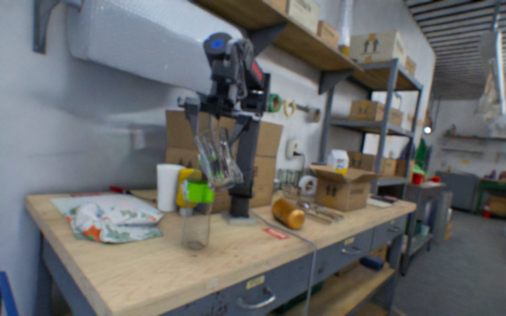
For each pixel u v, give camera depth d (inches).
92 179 40.28
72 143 37.77
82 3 28.99
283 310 43.95
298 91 73.82
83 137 38.62
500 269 123.73
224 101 22.13
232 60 21.91
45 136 35.53
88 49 28.61
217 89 21.99
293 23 51.18
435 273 109.11
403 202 67.08
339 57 66.60
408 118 150.05
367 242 48.88
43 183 36.13
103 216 28.19
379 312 67.63
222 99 21.78
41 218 28.20
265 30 54.76
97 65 38.54
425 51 155.53
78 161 38.62
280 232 32.83
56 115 36.02
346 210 48.14
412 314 78.14
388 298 68.78
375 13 100.98
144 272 19.94
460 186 265.93
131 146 43.68
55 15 34.51
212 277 20.66
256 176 42.23
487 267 123.89
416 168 116.12
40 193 36.07
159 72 34.82
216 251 25.15
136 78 42.64
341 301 50.39
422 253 130.58
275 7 46.72
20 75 32.99
